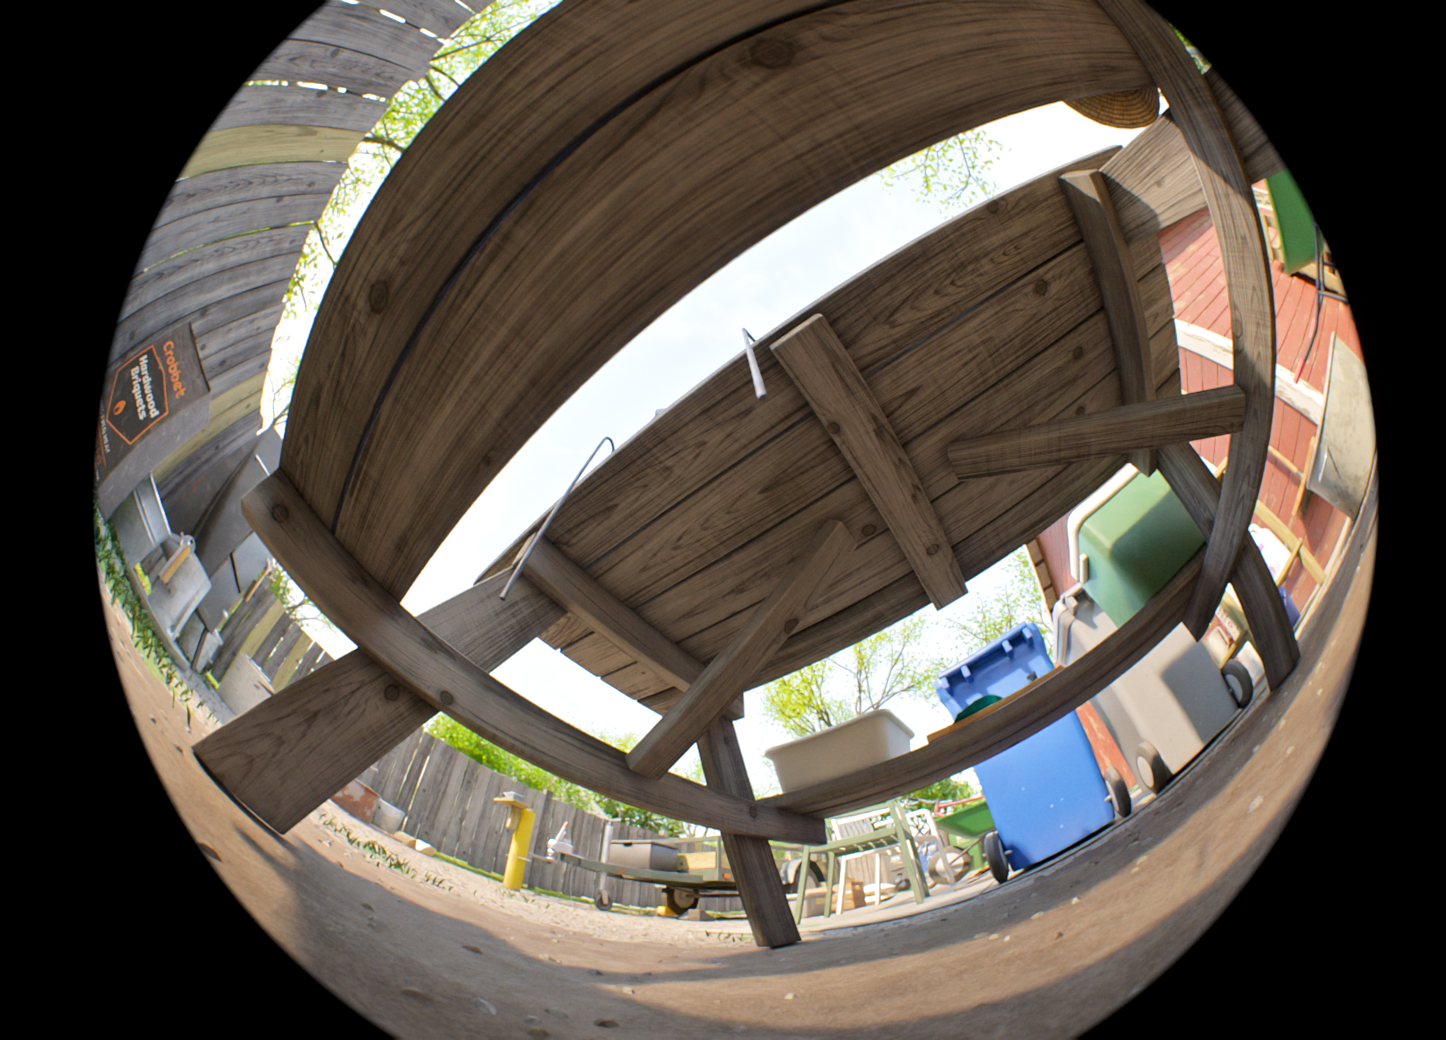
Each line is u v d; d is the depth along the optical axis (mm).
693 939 645
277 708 178
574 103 161
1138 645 551
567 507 701
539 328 248
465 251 211
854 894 1851
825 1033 64
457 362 254
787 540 746
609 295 239
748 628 630
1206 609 428
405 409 270
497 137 166
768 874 645
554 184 194
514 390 270
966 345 553
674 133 182
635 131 179
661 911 2372
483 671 463
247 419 870
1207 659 530
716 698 597
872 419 583
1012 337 539
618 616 790
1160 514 589
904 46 131
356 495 314
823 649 925
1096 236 384
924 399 604
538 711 501
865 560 777
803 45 141
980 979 81
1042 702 597
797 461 661
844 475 676
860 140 182
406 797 1955
